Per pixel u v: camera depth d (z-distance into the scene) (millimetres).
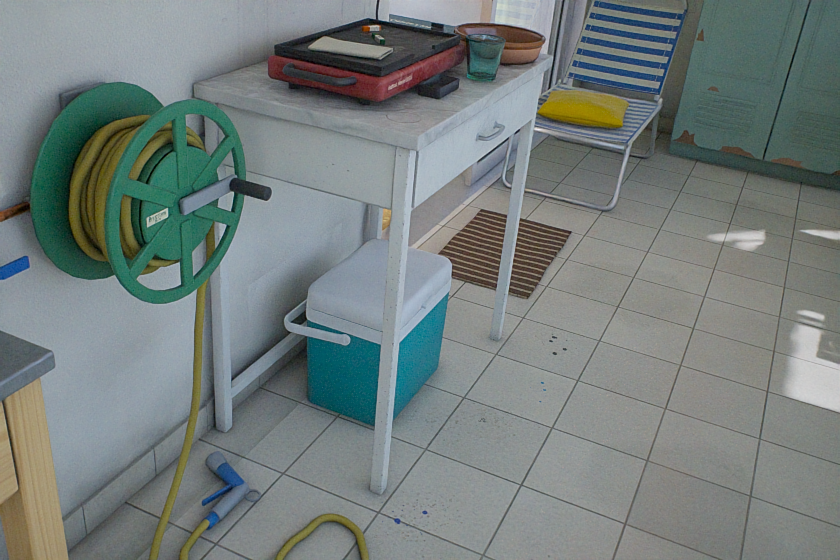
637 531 1864
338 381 2094
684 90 4055
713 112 4038
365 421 2113
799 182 4059
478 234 3178
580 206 3538
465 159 1783
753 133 3999
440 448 2057
